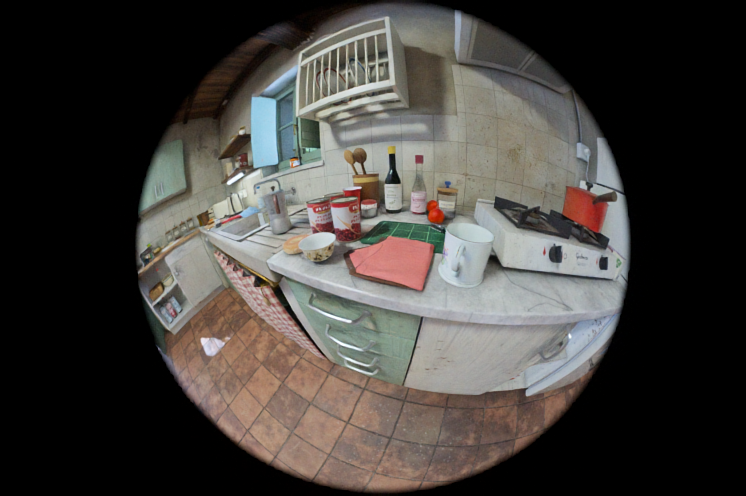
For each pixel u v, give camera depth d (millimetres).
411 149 621
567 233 207
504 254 250
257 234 540
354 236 402
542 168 411
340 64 448
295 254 360
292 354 823
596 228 147
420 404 553
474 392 458
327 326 439
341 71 463
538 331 197
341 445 320
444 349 314
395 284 249
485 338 254
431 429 399
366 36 212
